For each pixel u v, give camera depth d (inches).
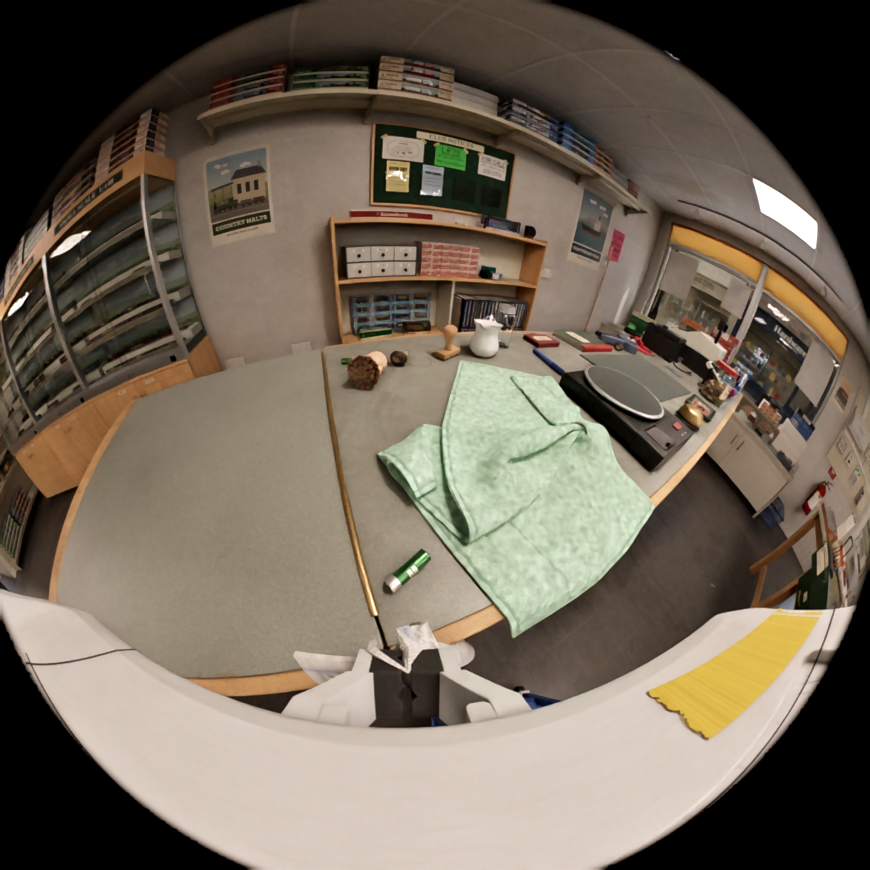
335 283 49.44
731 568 35.99
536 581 8.44
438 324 74.11
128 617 4.78
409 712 24.85
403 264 52.66
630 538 9.82
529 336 27.14
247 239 39.85
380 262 50.48
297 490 10.97
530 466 12.39
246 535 9.01
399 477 11.61
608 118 19.97
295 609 7.28
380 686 2.04
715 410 22.60
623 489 11.15
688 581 36.72
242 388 17.03
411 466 10.93
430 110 26.80
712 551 41.08
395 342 23.90
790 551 30.84
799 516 30.36
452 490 10.53
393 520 10.34
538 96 21.75
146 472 10.32
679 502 53.82
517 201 53.77
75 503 7.04
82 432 30.47
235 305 49.19
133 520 8.02
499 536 9.87
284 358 20.80
